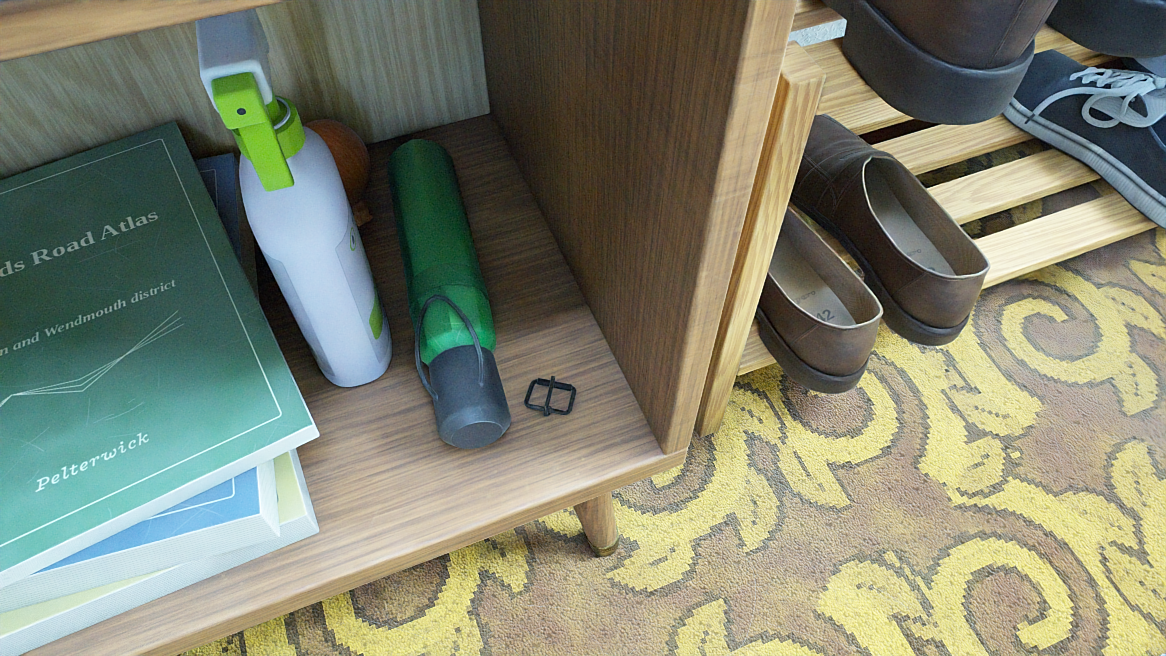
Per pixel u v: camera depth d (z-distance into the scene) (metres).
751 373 0.788
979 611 0.658
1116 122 0.749
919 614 0.656
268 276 0.582
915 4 0.395
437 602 0.660
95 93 0.543
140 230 0.506
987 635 0.647
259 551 0.458
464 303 0.508
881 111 0.846
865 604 0.661
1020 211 0.914
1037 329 0.820
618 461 0.499
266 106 0.387
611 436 0.509
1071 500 0.713
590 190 0.473
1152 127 0.783
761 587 0.668
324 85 0.604
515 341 0.550
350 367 0.508
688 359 0.411
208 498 0.418
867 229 0.682
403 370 0.536
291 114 0.400
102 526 0.396
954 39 0.387
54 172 0.535
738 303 0.578
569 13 0.410
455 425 0.468
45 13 0.177
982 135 0.825
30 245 0.499
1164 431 0.753
